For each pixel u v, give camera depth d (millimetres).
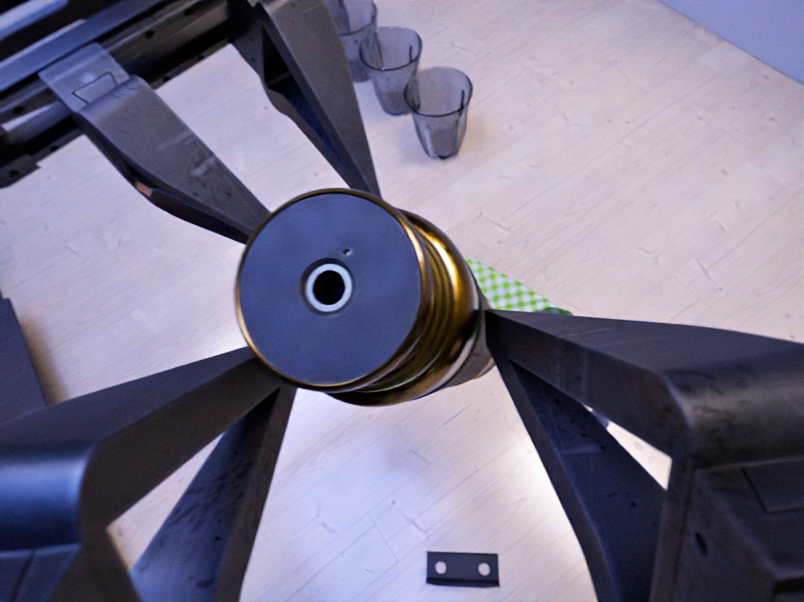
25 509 51
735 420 52
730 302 526
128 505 59
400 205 626
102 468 55
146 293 610
